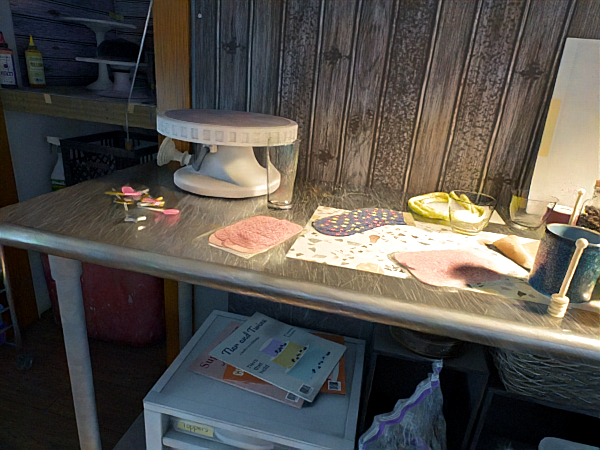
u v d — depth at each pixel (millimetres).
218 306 1373
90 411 869
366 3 963
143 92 1852
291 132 890
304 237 714
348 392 889
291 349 985
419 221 854
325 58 1025
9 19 1507
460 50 950
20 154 1644
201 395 844
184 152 1080
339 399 867
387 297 547
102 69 1778
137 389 1507
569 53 892
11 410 1373
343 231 751
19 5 1534
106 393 1477
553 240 552
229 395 851
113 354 1671
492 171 1021
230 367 916
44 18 1649
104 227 682
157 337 1739
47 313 1890
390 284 581
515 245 716
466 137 1010
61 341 1718
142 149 1497
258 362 932
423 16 946
